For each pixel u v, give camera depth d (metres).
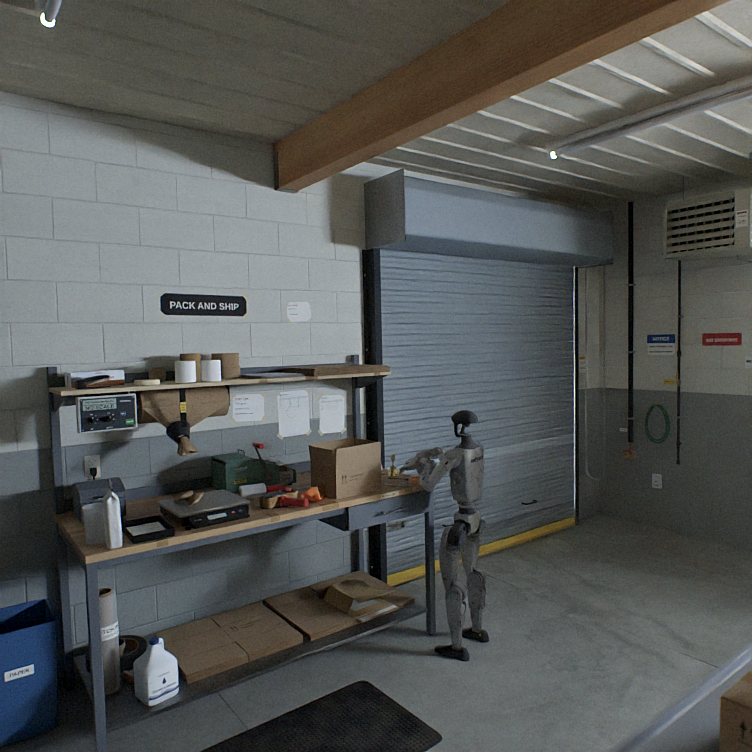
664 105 3.051
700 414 4.919
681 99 2.981
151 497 3.174
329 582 3.755
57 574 2.945
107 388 2.689
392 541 4.152
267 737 2.556
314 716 2.694
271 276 3.586
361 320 3.991
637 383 5.350
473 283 4.545
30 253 2.830
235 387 3.473
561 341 5.217
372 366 3.530
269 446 3.616
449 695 2.849
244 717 2.714
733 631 3.390
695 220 4.251
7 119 2.754
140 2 2.056
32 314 2.843
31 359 2.847
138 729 2.642
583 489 5.567
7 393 2.793
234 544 3.501
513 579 4.208
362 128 2.840
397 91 2.618
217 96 2.857
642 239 5.240
